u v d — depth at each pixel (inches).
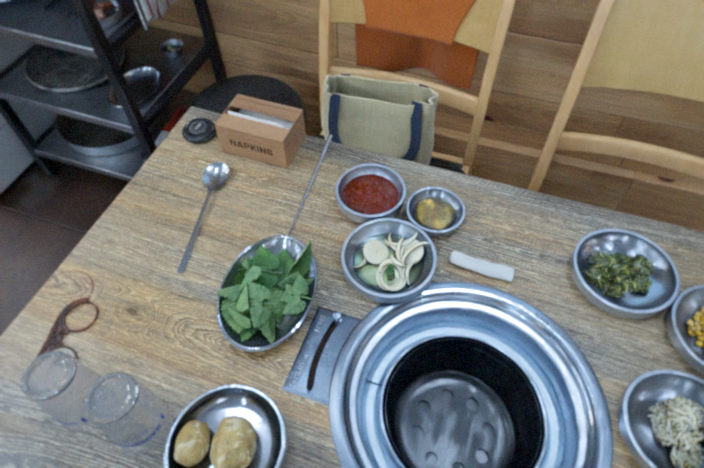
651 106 52.89
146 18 51.10
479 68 55.98
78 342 27.16
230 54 66.62
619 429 24.40
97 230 31.40
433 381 30.77
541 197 32.65
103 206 69.08
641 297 28.22
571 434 25.37
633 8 38.20
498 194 32.83
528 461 25.35
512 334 28.53
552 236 30.88
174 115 70.66
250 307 26.75
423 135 44.21
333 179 33.69
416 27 46.33
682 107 51.94
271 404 24.13
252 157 34.57
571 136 45.13
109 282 29.26
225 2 60.68
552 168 61.45
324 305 28.27
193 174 34.03
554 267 29.60
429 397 30.23
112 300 28.58
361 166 32.94
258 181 33.63
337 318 27.03
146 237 31.06
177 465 23.20
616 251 29.95
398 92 44.76
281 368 26.20
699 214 59.61
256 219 31.80
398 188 32.42
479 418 29.52
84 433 24.48
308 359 26.38
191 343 27.04
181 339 27.18
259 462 23.45
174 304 28.40
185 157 34.94
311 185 33.40
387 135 45.07
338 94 43.29
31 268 63.47
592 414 24.83
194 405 24.32
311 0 56.56
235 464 22.41
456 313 29.03
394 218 31.77
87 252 30.46
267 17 60.25
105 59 48.98
